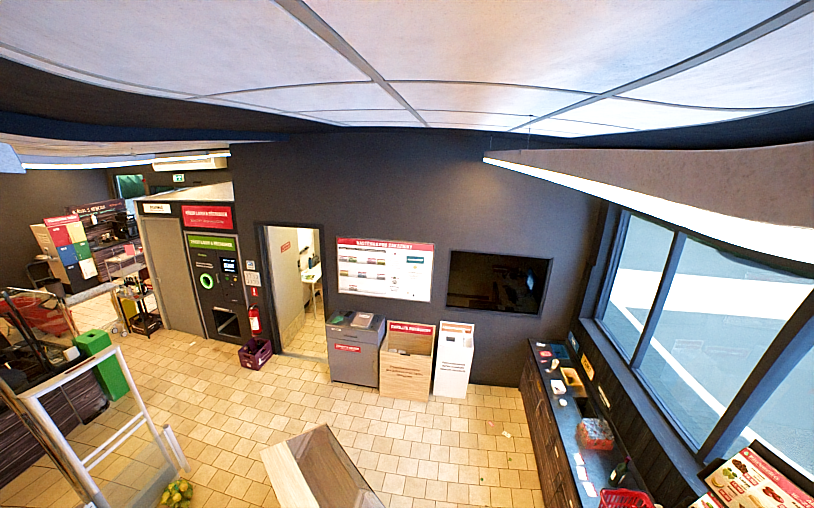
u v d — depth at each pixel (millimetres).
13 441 2325
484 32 406
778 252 207
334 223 3619
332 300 3985
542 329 3640
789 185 203
